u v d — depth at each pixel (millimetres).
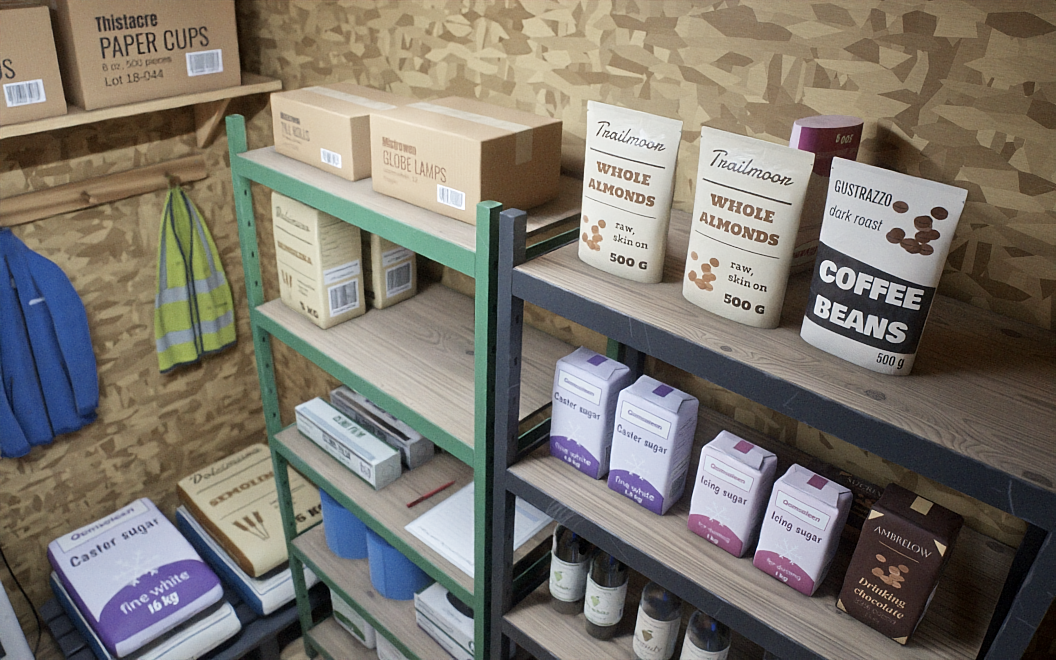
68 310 2081
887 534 952
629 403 1183
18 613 2323
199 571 2166
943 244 829
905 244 851
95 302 2224
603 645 1427
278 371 2828
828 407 856
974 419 821
